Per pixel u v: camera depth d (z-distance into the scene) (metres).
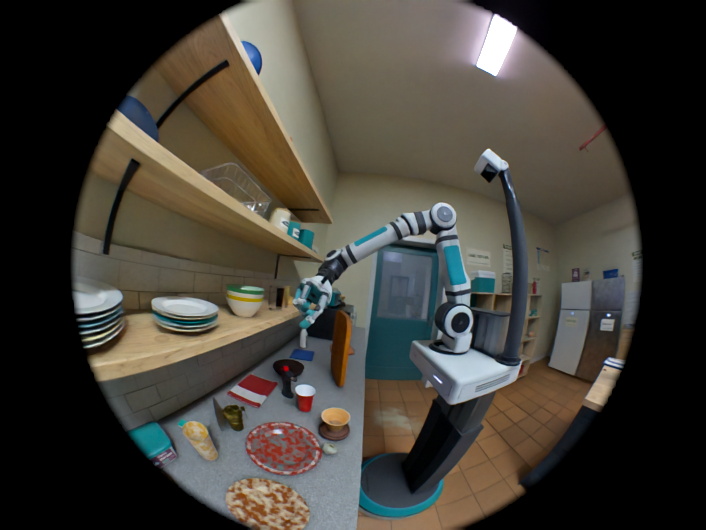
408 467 0.423
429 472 0.274
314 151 1.316
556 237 1.925
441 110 1.003
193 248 0.390
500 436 0.528
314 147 1.293
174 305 0.240
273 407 0.442
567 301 1.216
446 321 0.442
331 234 2.228
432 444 0.398
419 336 2.191
